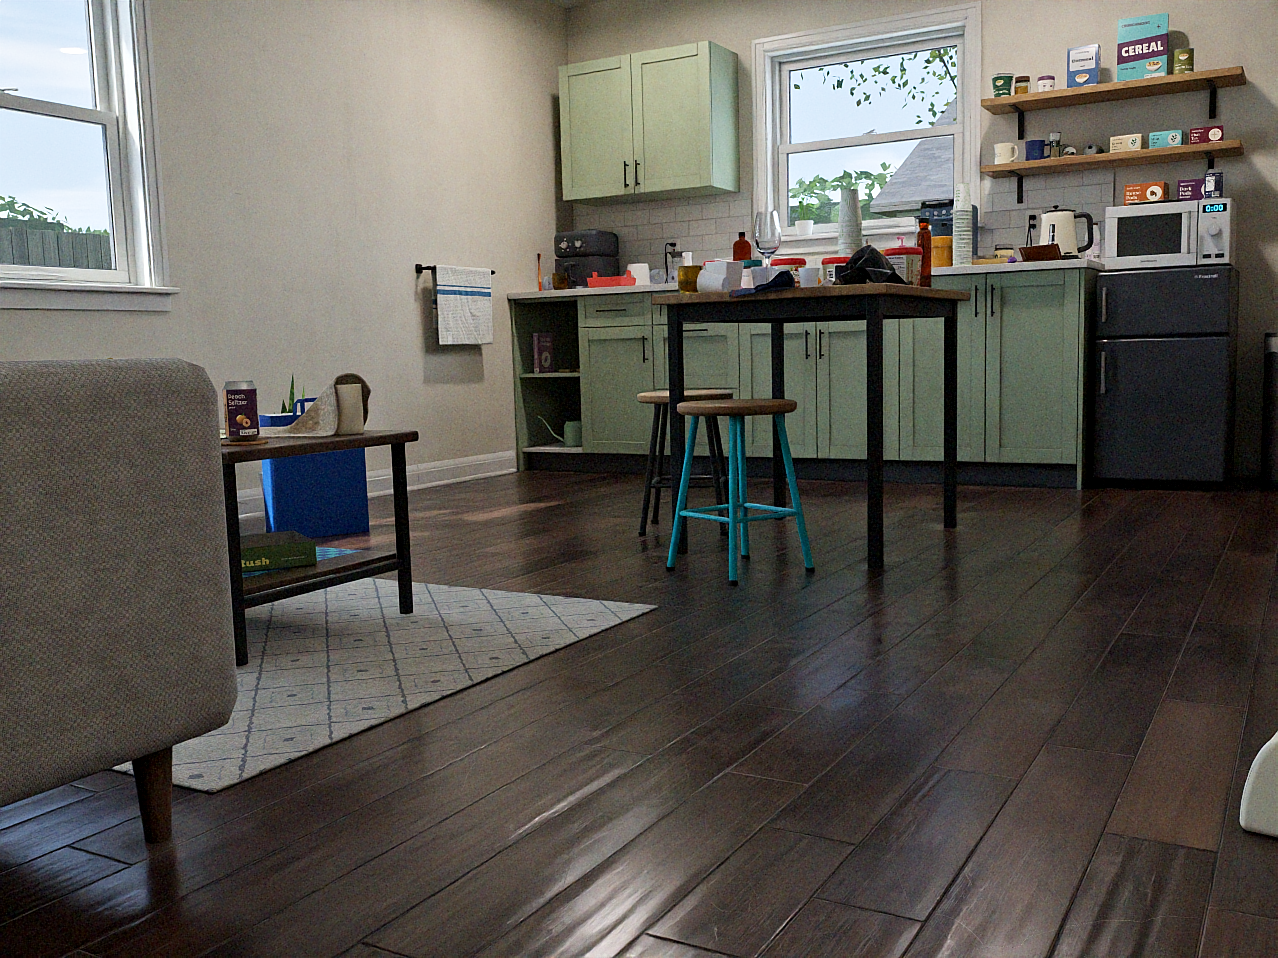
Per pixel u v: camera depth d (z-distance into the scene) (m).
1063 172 5.174
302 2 4.711
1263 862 1.350
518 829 1.502
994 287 4.785
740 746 1.792
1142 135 4.885
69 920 1.289
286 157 4.666
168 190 4.196
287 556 2.544
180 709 1.419
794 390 5.278
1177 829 1.447
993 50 5.272
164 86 4.167
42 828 1.548
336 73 4.886
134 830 1.533
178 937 1.244
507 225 5.944
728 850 1.422
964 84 5.415
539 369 6.084
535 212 6.151
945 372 3.777
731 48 5.892
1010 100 5.024
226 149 4.411
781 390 4.072
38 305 3.771
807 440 5.266
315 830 1.517
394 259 5.229
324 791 1.653
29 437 1.241
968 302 4.852
